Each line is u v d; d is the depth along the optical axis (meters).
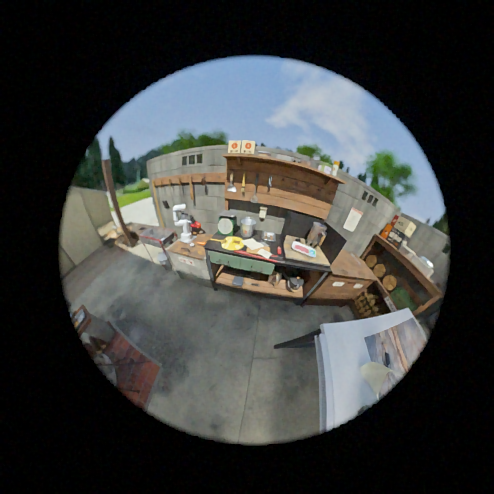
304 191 0.940
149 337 0.645
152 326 0.755
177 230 1.559
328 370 0.206
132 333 0.576
